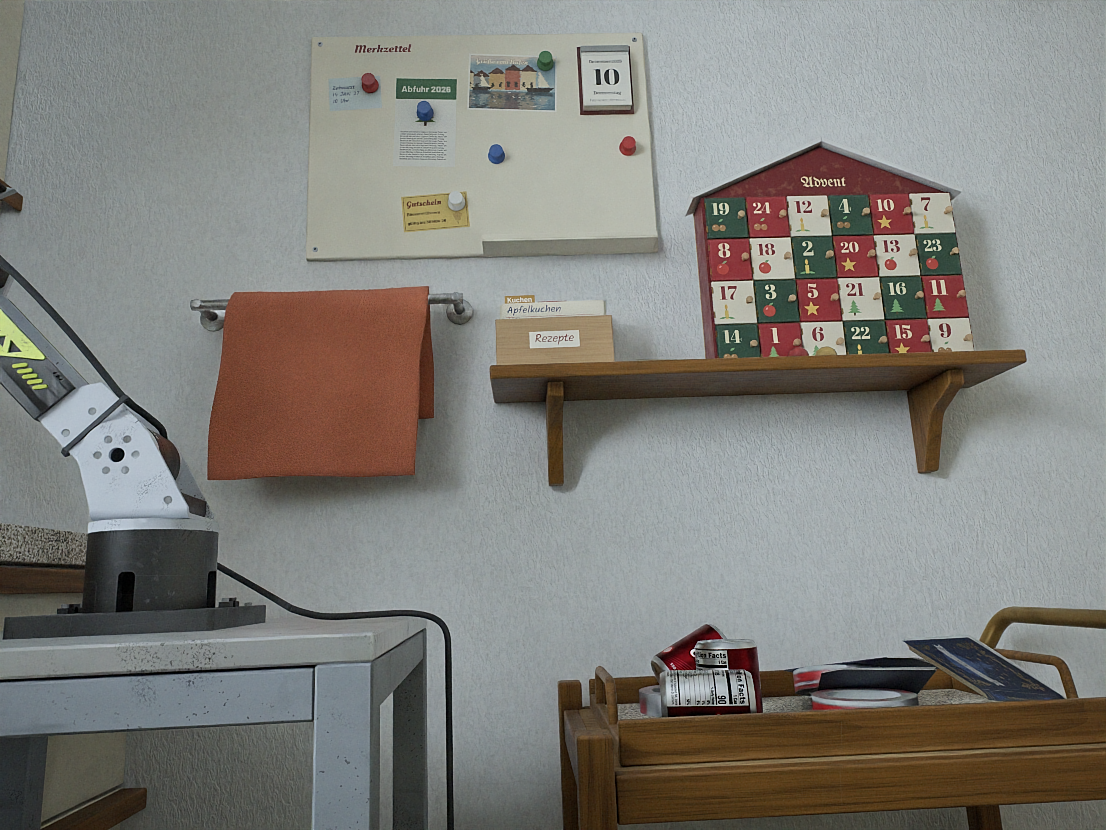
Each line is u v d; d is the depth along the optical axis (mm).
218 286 1234
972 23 1375
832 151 1236
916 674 859
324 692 430
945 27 1372
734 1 1370
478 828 1082
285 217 1262
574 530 1171
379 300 1152
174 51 1318
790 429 1213
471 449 1192
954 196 1231
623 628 1143
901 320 1170
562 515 1175
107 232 1247
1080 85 1356
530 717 1114
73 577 916
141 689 424
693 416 1213
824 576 1168
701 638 971
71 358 1203
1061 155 1326
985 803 685
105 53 1313
